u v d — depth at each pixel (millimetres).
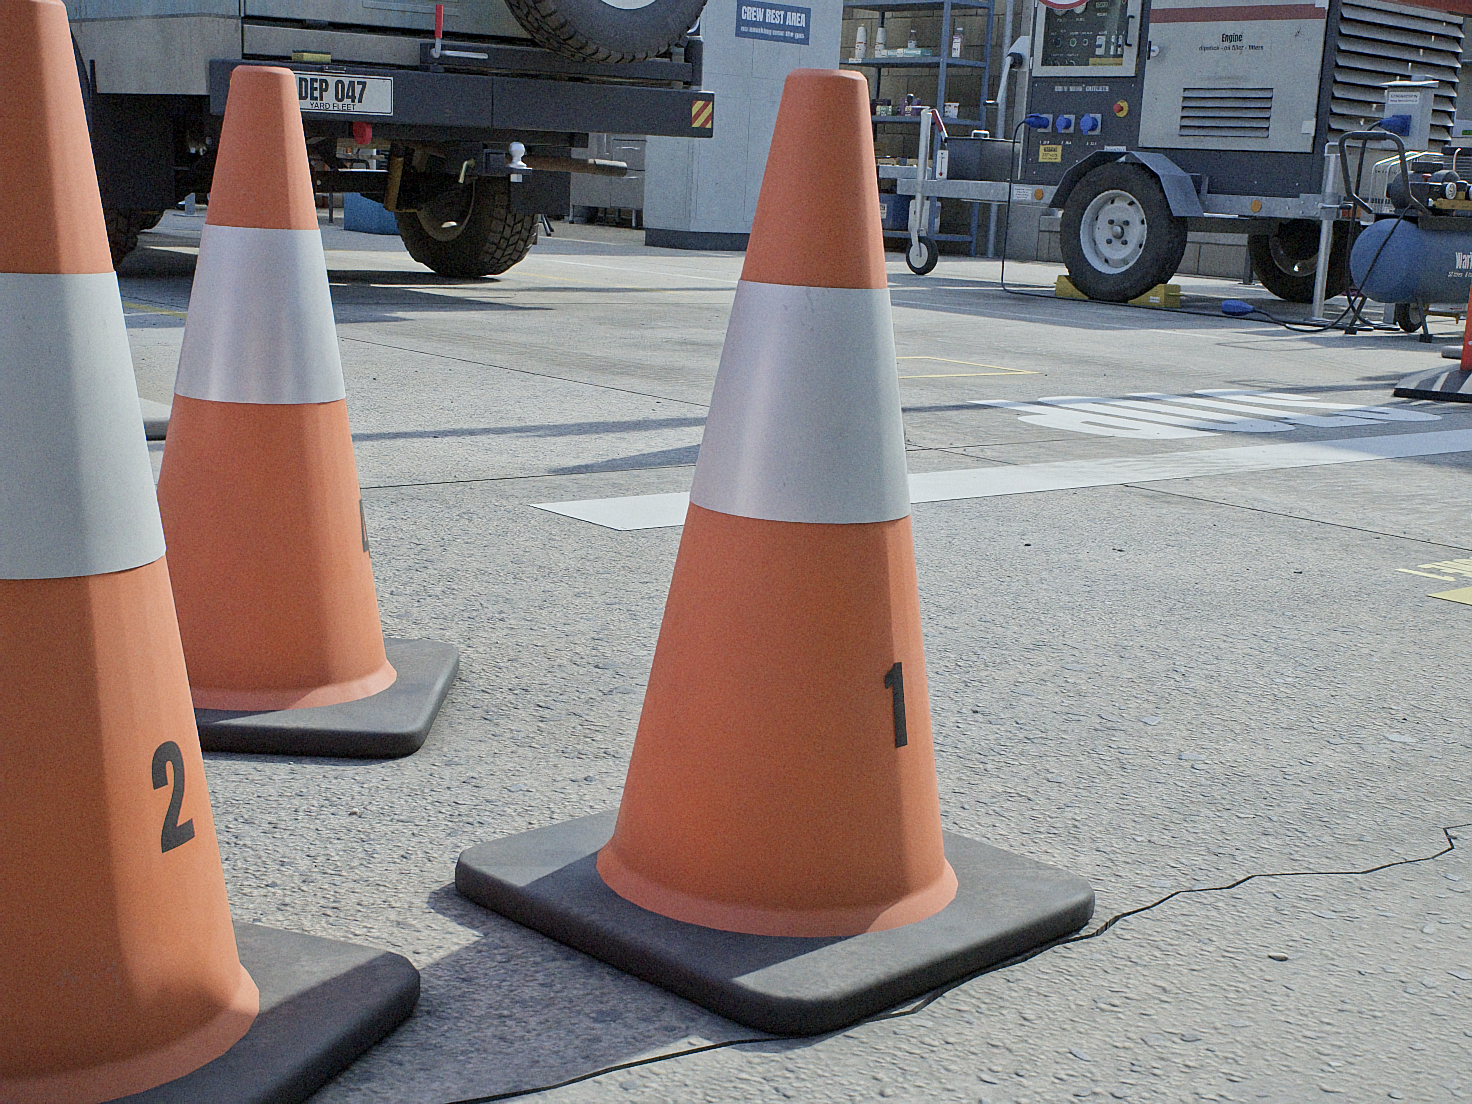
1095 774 1530
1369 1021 1092
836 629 1114
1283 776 1553
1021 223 13257
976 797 1455
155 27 5741
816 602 1111
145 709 896
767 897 1114
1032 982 1119
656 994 1074
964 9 13475
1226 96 8289
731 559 1121
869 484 1120
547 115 6212
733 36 11653
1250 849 1372
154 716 902
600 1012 1047
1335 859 1361
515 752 1501
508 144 6702
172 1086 890
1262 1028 1074
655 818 1148
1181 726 1684
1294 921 1238
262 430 1496
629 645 1861
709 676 1127
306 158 1522
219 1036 930
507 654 1800
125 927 885
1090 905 1208
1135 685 1817
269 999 988
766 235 1119
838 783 1117
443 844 1290
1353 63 8025
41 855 863
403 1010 1014
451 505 2563
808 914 1114
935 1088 981
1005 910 1167
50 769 864
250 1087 894
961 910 1163
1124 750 1601
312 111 5673
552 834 1255
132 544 892
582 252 10526
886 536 1131
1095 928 1207
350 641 1546
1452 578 2439
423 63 6007
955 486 2966
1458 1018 1103
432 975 1082
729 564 1122
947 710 1693
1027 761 1554
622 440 3273
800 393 1107
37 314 855
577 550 2309
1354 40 8043
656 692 1163
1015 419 3899
